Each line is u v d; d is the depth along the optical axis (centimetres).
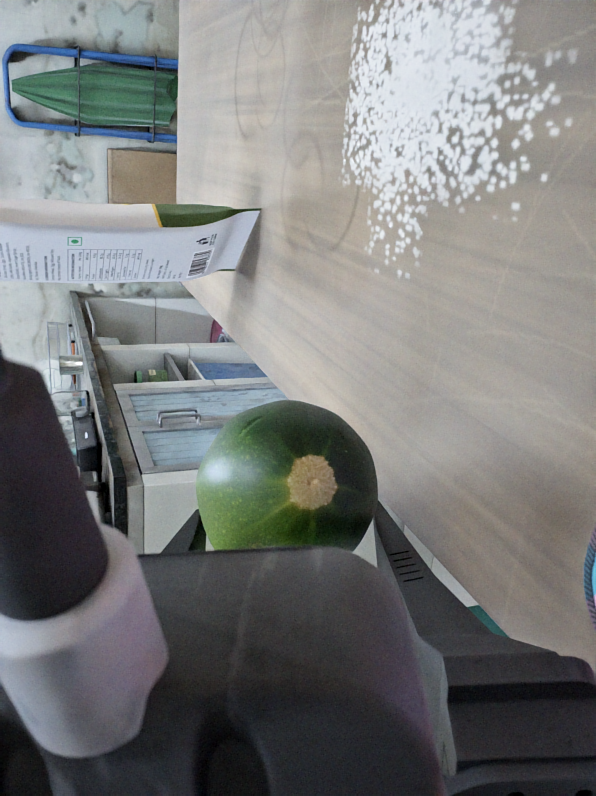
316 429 16.2
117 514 157.8
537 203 19.5
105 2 286.7
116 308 327.6
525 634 21.0
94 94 290.7
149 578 6.6
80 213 39.4
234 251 47.1
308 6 34.4
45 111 293.1
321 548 7.1
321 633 5.4
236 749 5.0
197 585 6.4
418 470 26.5
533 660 12.7
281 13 38.1
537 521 20.2
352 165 30.5
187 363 264.5
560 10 18.3
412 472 27.0
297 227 37.5
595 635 18.2
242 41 45.2
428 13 24.1
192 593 6.2
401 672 5.3
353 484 16.0
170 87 302.5
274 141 40.3
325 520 15.6
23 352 325.6
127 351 254.3
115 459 162.5
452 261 23.6
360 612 5.8
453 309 23.7
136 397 211.1
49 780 5.1
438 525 25.4
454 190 23.3
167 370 253.7
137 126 308.1
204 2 54.1
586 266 17.9
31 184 301.2
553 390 19.3
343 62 30.9
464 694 12.6
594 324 17.7
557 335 19.0
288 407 17.0
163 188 314.2
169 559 7.0
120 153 302.6
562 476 19.1
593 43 17.3
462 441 23.6
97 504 163.4
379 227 28.5
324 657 5.0
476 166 22.1
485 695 12.6
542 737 12.1
